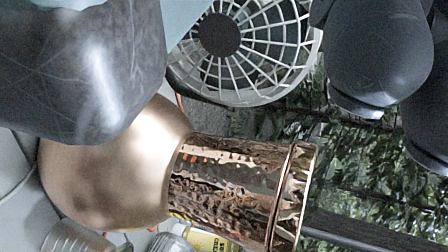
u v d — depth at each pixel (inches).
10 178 12.51
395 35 2.26
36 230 14.25
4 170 12.20
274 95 14.18
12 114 2.27
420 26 2.33
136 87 2.38
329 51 2.61
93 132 2.25
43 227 14.60
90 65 1.98
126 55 2.19
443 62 2.79
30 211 13.73
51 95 2.04
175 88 16.57
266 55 12.67
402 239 182.37
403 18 2.31
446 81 2.64
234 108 139.29
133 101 2.38
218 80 14.85
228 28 12.39
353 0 2.57
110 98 2.18
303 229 30.59
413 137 2.79
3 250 12.88
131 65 2.27
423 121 2.68
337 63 2.49
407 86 2.36
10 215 12.85
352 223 188.84
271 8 13.14
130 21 2.17
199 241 27.95
